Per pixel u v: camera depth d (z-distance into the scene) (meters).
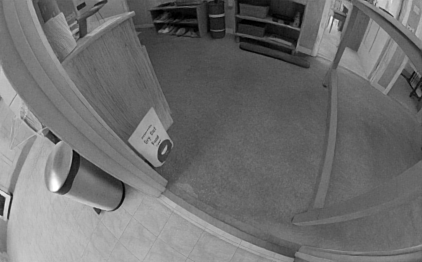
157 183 0.750
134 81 0.671
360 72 1.449
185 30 1.938
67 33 0.289
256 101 1.188
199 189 0.855
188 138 1.039
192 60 1.548
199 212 0.779
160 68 1.516
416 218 0.428
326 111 1.112
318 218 0.458
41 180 0.829
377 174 0.774
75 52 0.339
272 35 1.544
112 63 0.518
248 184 0.857
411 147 0.818
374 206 0.211
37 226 0.551
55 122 0.231
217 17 1.561
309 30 1.361
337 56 0.980
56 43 0.269
